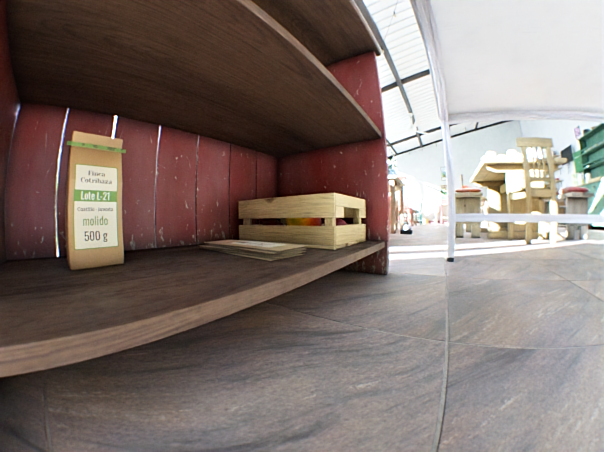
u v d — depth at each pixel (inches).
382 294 21.26
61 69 8.05
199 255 17.76
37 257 11.51
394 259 39.75
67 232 9.51
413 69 142.29
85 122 14.56
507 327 10.98
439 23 13.95
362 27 22.88
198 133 25.33
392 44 116.03
